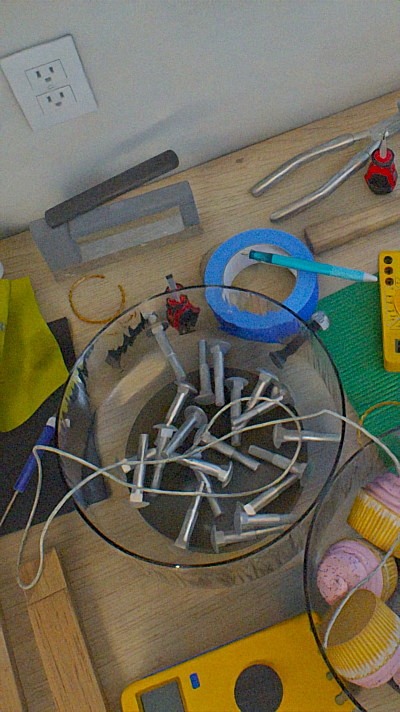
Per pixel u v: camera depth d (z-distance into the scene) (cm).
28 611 86.8
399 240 105.9
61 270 104.2
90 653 83.6
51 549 89.7
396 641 72.9
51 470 93.5
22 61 88.8
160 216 109.6
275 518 84.9
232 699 78.5
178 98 102.8
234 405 91.7
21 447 95.0
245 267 105.0
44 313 103.6
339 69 110.2
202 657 80.4
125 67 95.8
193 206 103.0
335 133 114.7
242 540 85.1
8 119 94.8
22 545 89.9
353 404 95.3
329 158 112.7
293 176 111.6
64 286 105.3
